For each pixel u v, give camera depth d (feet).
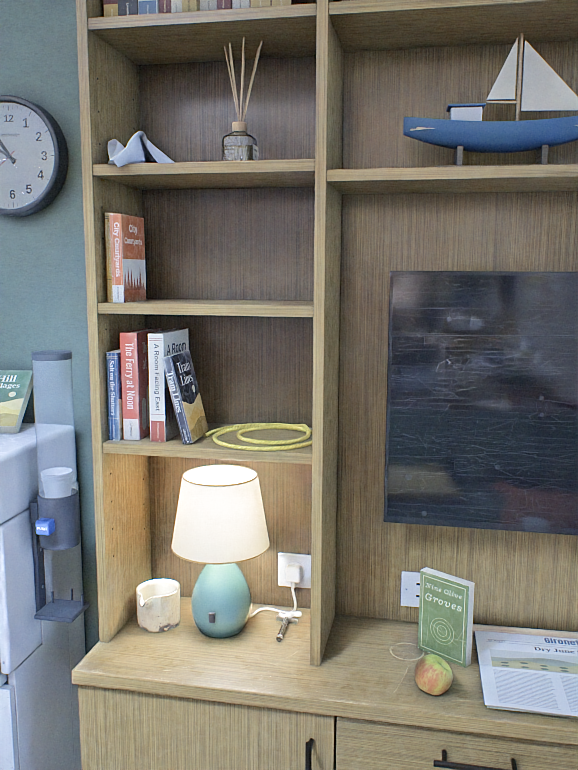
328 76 4.476
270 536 5.854
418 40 4.869
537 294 4.893
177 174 4.747
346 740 4.677
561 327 4.895
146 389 5.281
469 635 5.002
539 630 5.389
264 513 5.834
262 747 4.801
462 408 5.102
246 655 5.164
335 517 5.601
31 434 5.654
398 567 5.631
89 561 6.267
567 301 4.863
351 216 5.302
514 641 5.290
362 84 5.151
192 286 5.668
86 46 4.693
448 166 4.588
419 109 5.102
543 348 4.937
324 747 4.714
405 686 4.787
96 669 4.971
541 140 4.552
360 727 4.644
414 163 5.163
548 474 5.056
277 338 5.599
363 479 5.580
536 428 5.025
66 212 5.832
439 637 5.131
